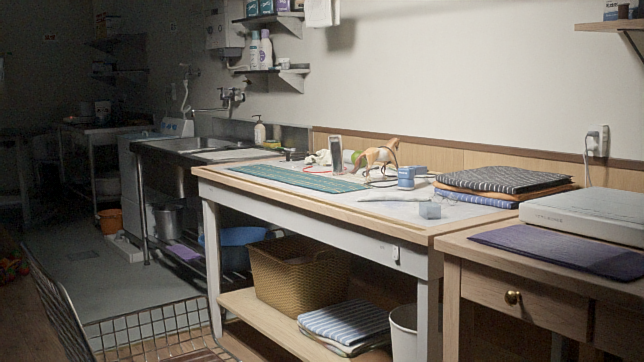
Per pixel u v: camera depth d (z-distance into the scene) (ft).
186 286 11.709
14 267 12.406
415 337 5.791
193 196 11.331
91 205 19.320
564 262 4.127
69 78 20.873
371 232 5.728
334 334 7.328
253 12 11.019
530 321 4.334
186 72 13.948
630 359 3.729
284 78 10.365
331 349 7.335
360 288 9.498
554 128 6.622
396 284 9.168
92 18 21.041
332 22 8.749
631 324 3.699
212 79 13.627
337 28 9.619
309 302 8.325
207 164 9.497
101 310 10.577
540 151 6.779
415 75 8.305
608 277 3.867
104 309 10.621
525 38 6.788
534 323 4.307
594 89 6.179
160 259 13.468
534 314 4.298
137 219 13.697
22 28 19.837
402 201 6.312
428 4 7.946
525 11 6.744
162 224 12.589
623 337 3.753
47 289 4.358
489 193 6.003
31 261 4.530
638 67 5.775
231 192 8.122
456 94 7.736
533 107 6.812
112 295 11.299
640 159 5.868
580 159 6.382
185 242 12.438
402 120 8.629
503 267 4.389
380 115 9.011
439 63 7.913
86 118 18.576
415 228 5.228
